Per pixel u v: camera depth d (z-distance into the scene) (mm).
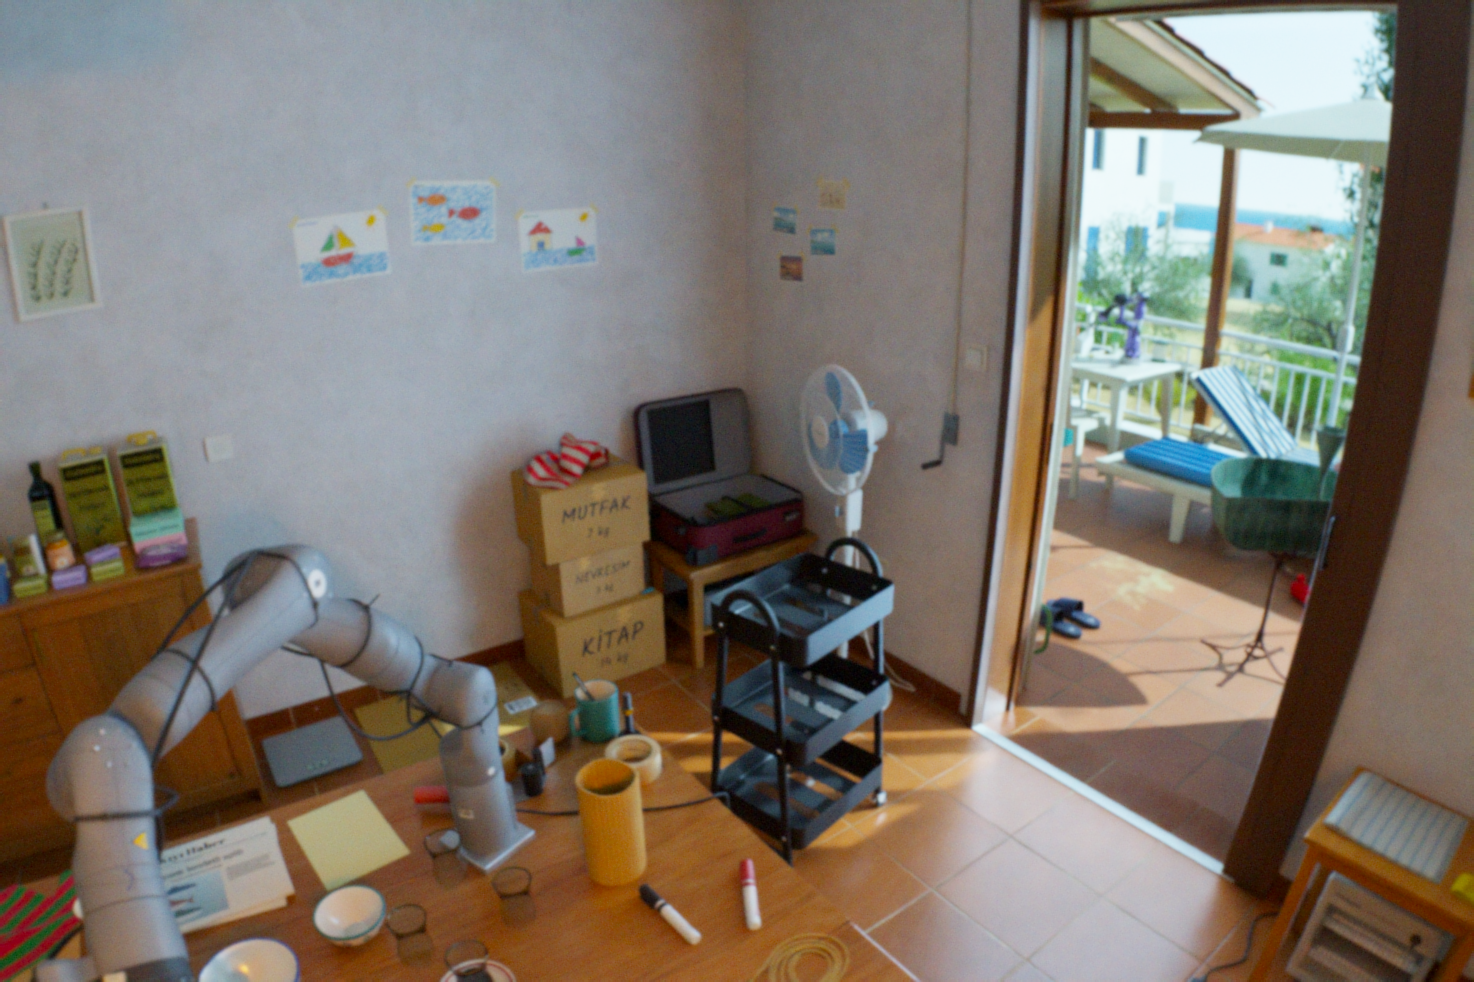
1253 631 3414
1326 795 1887
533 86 2724
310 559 864
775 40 2983
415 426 2845
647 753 1559
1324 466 2654
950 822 2433
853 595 2322
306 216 2430
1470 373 1458
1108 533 4459
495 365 2955
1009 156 2308
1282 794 1945
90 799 543
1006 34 2202
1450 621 1579
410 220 2628
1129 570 4023
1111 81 4739
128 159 2068
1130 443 5820
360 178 2492
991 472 2638
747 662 3310
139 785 580
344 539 2802
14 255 1939
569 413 3182
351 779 2587
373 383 2716
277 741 2704
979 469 2676
